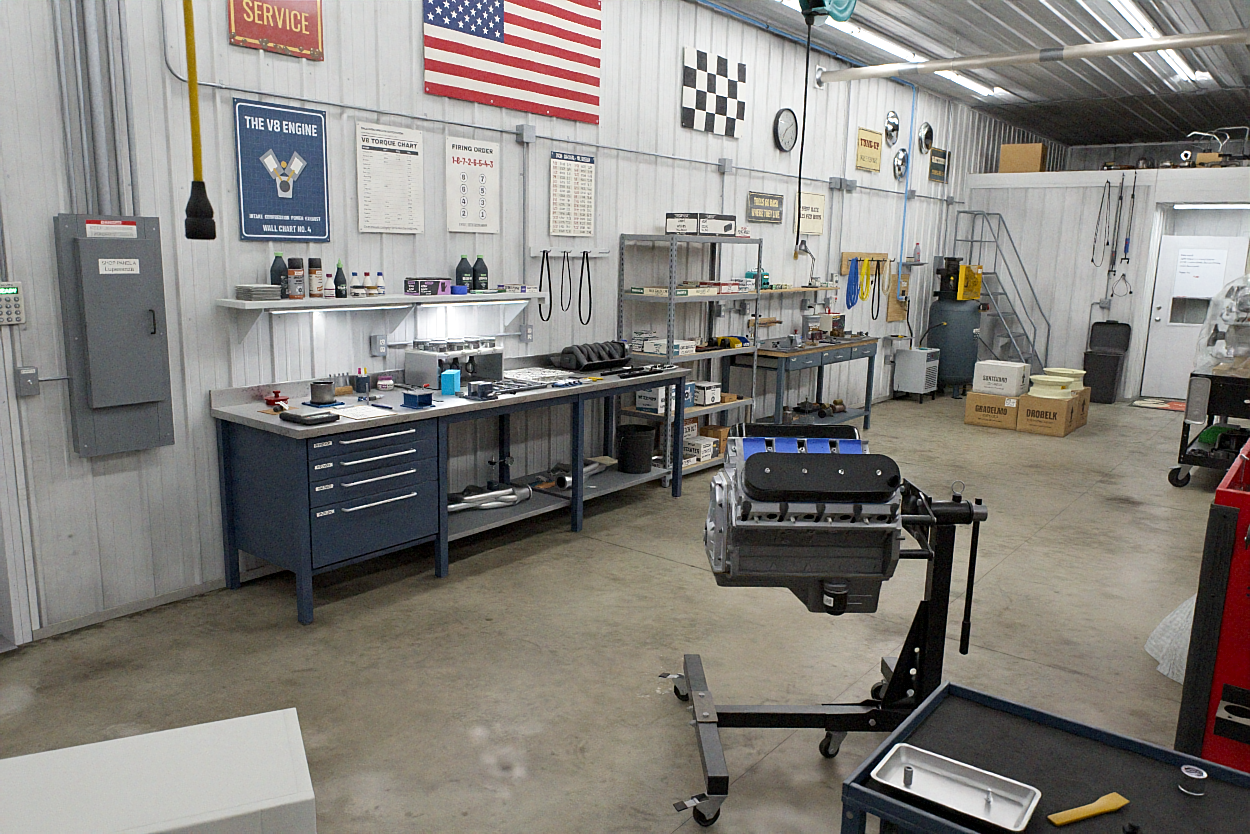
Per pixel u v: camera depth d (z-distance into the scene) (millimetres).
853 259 9614
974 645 4160
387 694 3570
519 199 5869
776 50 8057
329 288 4597
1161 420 10130
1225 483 2549
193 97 1000
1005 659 4024
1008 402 9313
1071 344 11718
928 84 10550
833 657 3999
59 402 3919
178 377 4306
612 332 6795
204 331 4374
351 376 5009
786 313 8843
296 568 4145
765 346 7910
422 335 5406
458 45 5267
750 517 2774
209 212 1022
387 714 3419
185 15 984
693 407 7063
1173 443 8874
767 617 4415
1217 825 1449
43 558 3952
